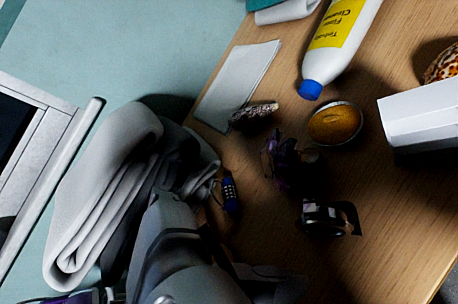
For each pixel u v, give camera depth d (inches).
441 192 7.85
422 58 10.02
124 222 13.78
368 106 10.87
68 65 17.64
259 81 17.67
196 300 3.27
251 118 14.95
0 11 14.57
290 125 13.81
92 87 19.14
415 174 8.56
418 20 10.82
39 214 20.48
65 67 17.58
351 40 11.20
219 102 20.64
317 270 9.60
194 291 3.45
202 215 16.24
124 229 13.45
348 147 10.76
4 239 22.46
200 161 15.97
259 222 12.60
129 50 19.71
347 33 11.20
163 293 3.59
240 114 15.18
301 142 12.75
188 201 16.43
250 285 5.38
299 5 16.04
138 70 20.76
